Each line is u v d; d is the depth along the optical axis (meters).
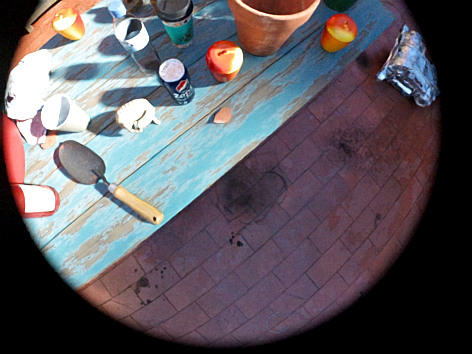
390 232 1.064
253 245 1.072
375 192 1.134
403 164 1.175
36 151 0.461
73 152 0.448
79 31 0.519
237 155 0.456
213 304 0.986
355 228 1.082
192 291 1.006
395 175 1.158
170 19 0.414
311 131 1.243
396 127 1.244
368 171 1.170
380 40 1.438
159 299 0.991
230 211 1.123
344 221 1.095
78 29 0.511
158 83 0.506
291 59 0.522
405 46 1.165
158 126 0.476
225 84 0.504
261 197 1.142
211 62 0.422
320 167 1.183
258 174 1.177
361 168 1.176
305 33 0.545
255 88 0.500
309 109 1.282
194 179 0.442
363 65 1.372
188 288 1.010
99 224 0.416
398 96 1.306
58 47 0.547
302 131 1.243
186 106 0.489
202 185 0.439
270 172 1.179
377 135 1.231
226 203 1.134
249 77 0.508
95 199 0.431
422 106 1.194
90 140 0.472
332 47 0.489
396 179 1.152
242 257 1.055
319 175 1.170
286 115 0.480
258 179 1.169
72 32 0.501
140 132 0.472
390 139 1.223
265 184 1.161
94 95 0.500
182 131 0.472
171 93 0.423
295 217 1.109
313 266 1.032
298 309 0.966
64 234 0.407
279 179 1.168
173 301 0.989
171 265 1.046
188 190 0.436
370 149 1.207
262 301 0.987
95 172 0.435
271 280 1.018
